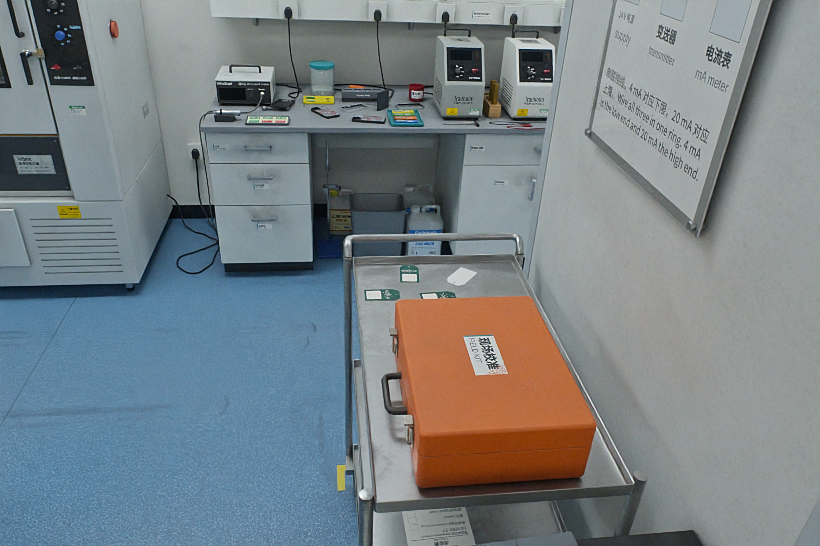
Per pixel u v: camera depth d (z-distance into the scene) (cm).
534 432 104.7
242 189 299.5
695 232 99.6
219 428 234.9
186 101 344.9
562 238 160.9
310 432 235.3
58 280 296.2
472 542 140.8
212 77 340.2
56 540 192.5
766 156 85.8
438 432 102.7
